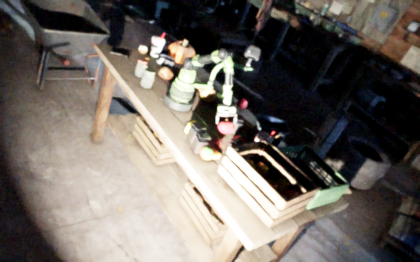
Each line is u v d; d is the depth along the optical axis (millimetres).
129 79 2147
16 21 3990
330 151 3804
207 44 5365
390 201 3688
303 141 4120
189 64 1931
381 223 3280
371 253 2859
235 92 4592
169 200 2209
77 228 2061
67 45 2976
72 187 2300
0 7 4142
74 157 2535
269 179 1661
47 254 1865
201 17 5329
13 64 3244
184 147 1762
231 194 1590
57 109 2926
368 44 5618
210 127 2021
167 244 2200
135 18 5496
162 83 2265
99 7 5608
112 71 2212
